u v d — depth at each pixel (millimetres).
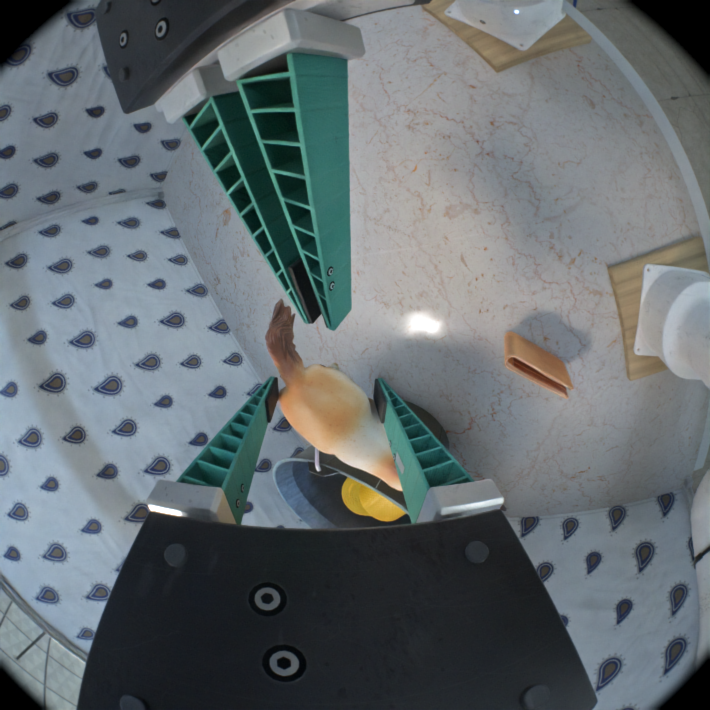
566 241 254
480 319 371
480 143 246
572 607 240
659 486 273
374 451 165
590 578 265
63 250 374
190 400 584
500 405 417
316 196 67
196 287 661
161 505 63
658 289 174
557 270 278
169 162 515
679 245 143
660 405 245
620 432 305
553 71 130
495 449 461
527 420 400
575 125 164
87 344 416
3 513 162
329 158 63
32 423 283
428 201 324
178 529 52
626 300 225
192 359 613
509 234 292
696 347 116
